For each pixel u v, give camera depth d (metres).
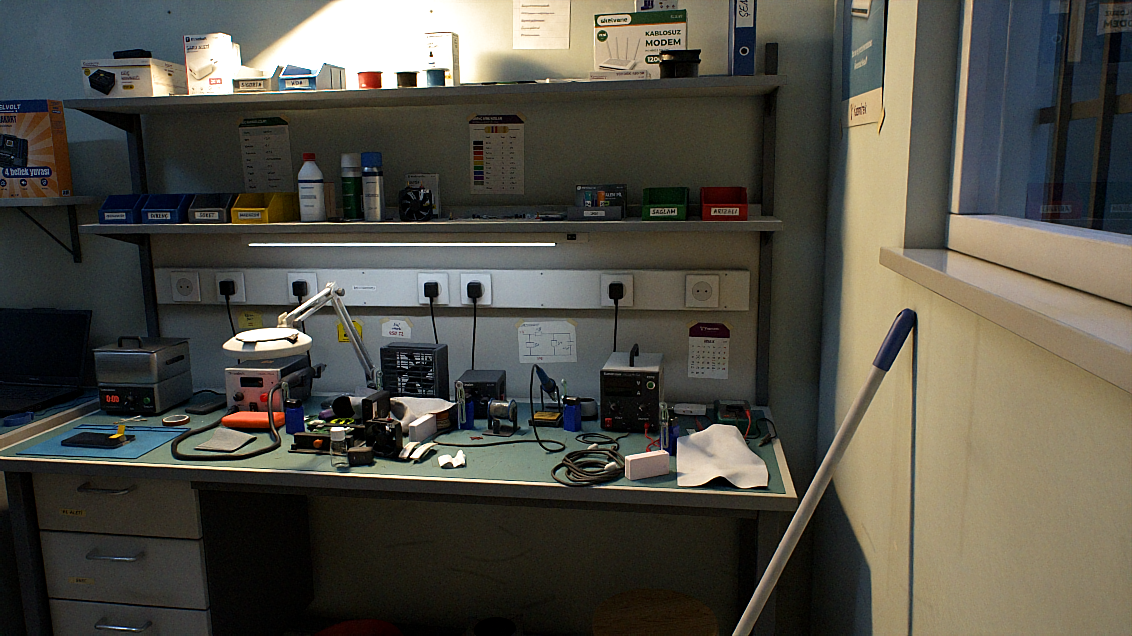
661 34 1.925
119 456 1.815
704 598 2.306
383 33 2.177
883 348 1.233
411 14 2.156
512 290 2.169
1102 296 0.784
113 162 2.373
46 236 2.452
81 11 2.308
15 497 1.877
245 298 2.302
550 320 2.199
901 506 1.287
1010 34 1.169
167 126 2.325
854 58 1.703
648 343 2.166
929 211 1.280
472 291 2.153
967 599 0.974
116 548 1.887
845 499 1.757
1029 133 1.237
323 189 2.081
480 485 1.645
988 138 1.197
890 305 1.376
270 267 2.307
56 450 1.862
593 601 2.364
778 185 2.078
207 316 2.367
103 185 2.391
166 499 1.841
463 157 2.199
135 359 2.097
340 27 2.193
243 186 2.319
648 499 1.591
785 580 2.257
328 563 2.487
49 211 2.435
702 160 2.098
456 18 2.138
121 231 2.101
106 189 2.392
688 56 1.814
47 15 2.327
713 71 2.056
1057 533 0.737
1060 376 0.735
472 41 2.142
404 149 2.223
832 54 2.001
